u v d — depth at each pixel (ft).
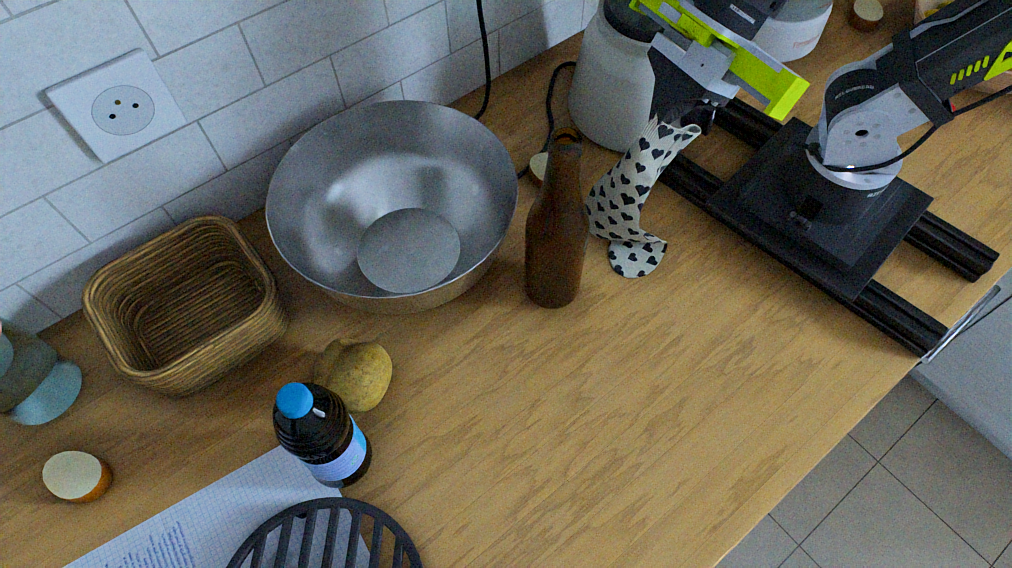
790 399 2.086
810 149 2.058
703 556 1.845
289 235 2.114
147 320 2.189
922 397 5.217
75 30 1.624
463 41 2.546
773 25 2.708
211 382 2.064
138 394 2.083
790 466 1.976
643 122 2.439
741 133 2.625
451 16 2.413
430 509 1.907
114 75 1.734
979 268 2.249
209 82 1.962
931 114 1.807
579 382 2.112
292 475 1.954
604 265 2.342
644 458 1.987
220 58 1.931
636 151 1.903
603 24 2.270
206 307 2.216
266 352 2.160
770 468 1.973
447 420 2.045
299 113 2.267
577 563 1.834
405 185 2.438
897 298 2.164
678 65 1.713
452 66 2.604
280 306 2.067
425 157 2.411
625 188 2.032
